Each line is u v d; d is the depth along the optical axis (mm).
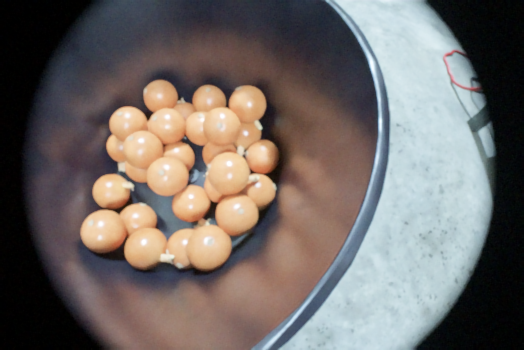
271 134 464
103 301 232
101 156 449
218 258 316
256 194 387
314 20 254
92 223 311
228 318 162
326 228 166
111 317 203
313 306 115
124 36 370
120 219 348
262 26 331
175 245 356
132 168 414
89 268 287
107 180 403
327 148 247
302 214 236
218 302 204
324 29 245
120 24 351
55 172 342
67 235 309
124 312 219
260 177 405
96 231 308
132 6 335
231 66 432
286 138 400
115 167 485
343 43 221
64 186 354
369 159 159
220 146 424
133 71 428
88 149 418
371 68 182
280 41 323
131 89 451
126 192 426
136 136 364
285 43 317
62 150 362
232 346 122
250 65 405
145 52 410
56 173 344
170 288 294
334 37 233
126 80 432
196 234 327
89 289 244
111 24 342
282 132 414
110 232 320
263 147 420
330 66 250
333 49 239
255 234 393
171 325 187
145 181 444
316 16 249
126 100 459
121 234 338
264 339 109
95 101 407
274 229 302
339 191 182
